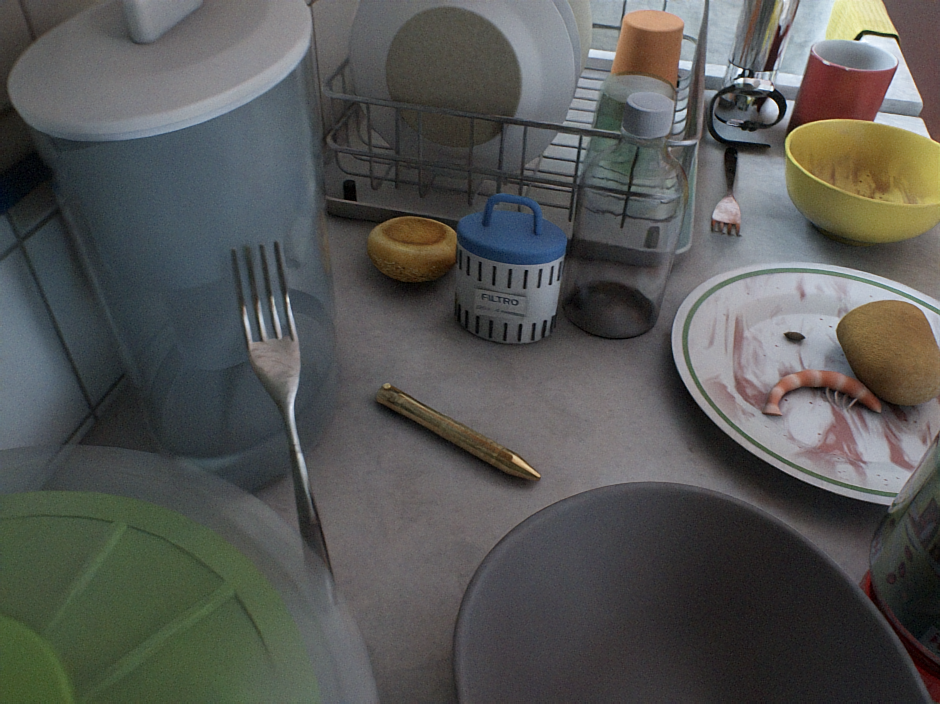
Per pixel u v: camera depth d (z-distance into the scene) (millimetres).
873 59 771
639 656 378
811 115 766
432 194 710
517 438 498
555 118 628
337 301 597
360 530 443
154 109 292
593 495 383
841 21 1140
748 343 564
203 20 346
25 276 414
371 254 592
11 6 375
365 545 436
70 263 447
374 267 631
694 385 509
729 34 1292
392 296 603
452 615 406
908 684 319
